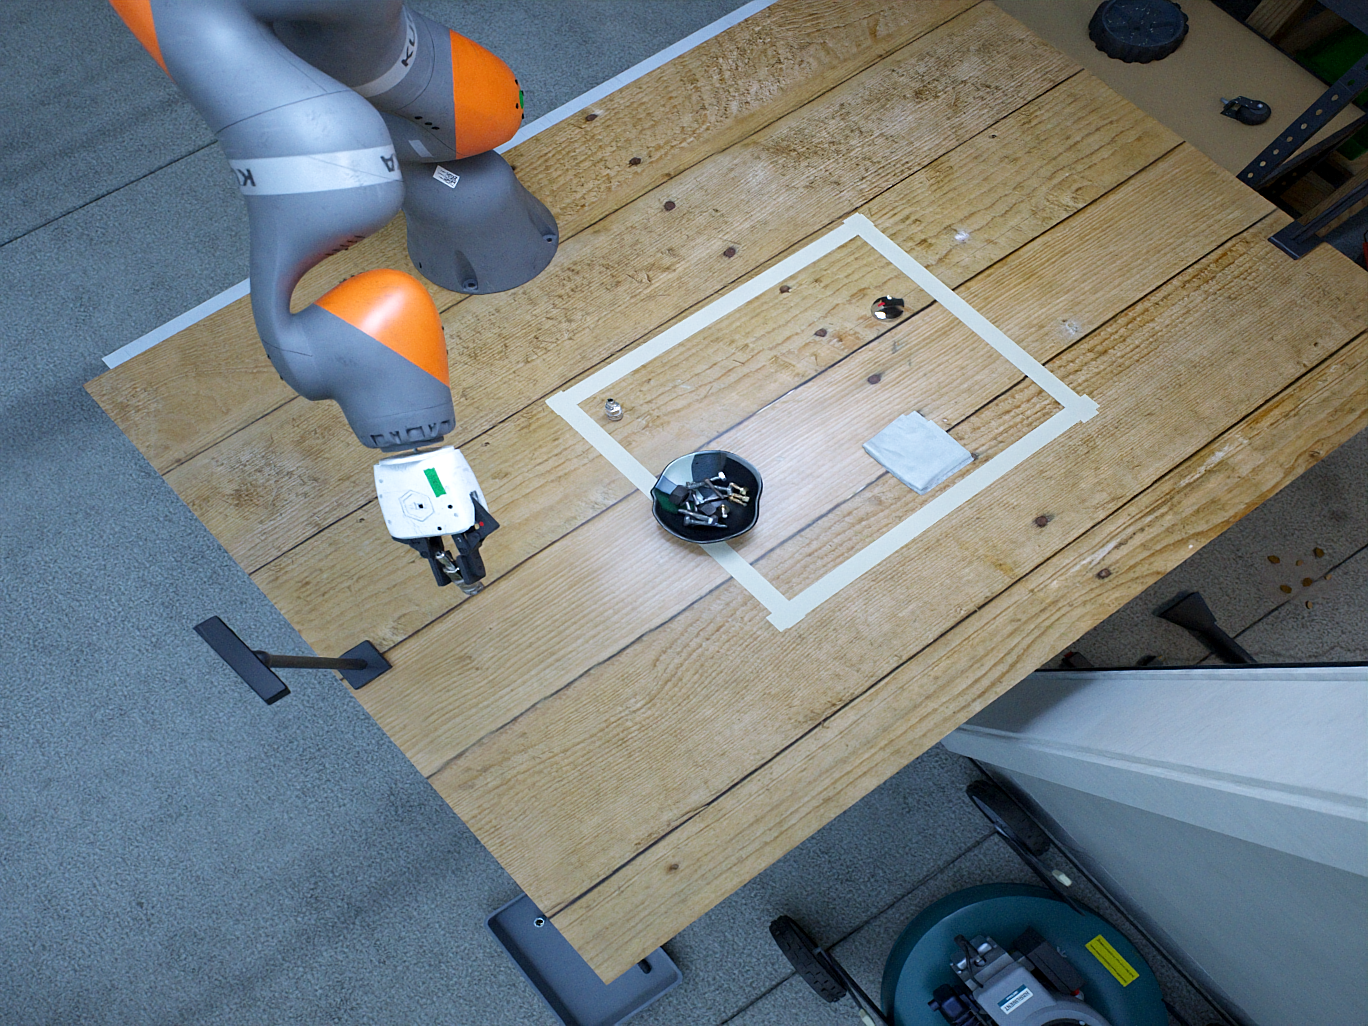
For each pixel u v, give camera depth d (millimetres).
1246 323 1396
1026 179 1474
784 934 1739
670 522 1268
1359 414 1351
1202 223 1448
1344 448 2177
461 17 2575
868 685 1240
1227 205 1457
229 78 693
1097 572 1283
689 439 1347
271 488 1329
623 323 1403
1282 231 1429
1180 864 1261
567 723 1228
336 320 817
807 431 1349
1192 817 972
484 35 2556
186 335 1403
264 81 700
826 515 1311
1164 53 1807
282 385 1377
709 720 1228
